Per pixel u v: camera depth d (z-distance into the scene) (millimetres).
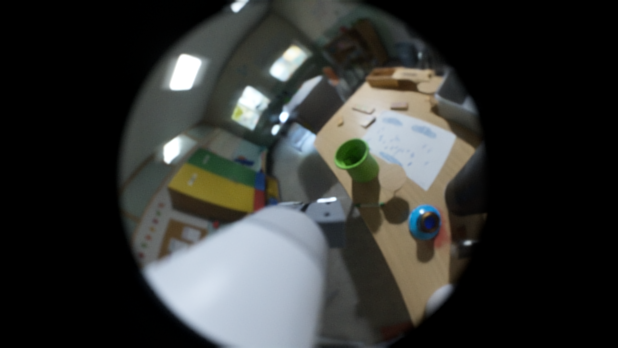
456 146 105
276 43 1578
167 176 937
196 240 864
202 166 1213
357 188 337
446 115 117
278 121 1774
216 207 1116
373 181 300
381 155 300
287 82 2556
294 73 2369
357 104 434
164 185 848
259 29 1112
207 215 1176
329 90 705
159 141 898
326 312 615
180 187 798
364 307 445
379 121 332
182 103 1090
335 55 1640
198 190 981
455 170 107
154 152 843
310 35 1435
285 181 2223
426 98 176
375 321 298
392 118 289
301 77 2447
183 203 894
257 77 2207
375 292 474
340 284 719
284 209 73
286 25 1175
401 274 138
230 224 1412
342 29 747
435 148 160
